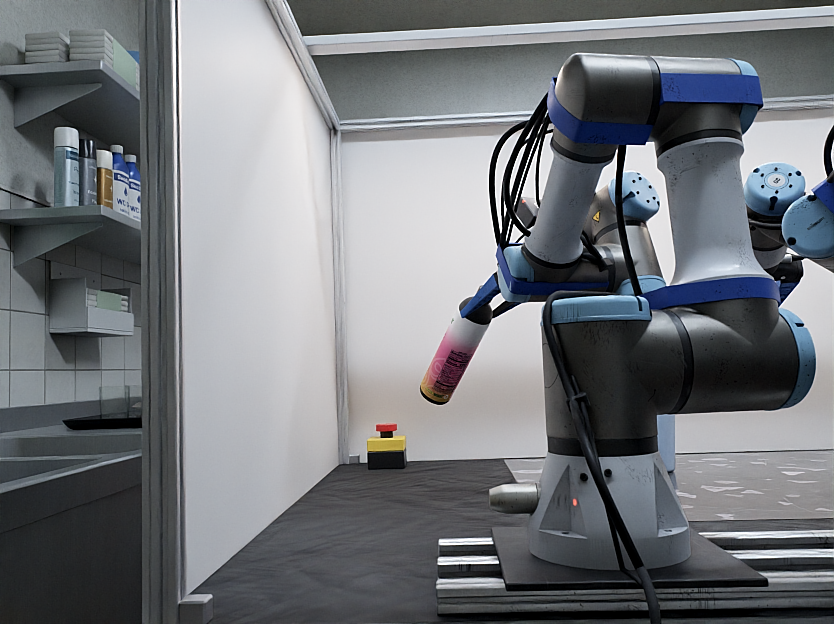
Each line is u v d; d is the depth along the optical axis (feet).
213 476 2.209
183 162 2.056
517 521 2.754
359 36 3.699
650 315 2.006
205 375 2.170
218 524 2.240
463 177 4.809
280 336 3.160
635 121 2.107
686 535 1.850
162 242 1.803
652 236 4.724
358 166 4.846
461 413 4.691
